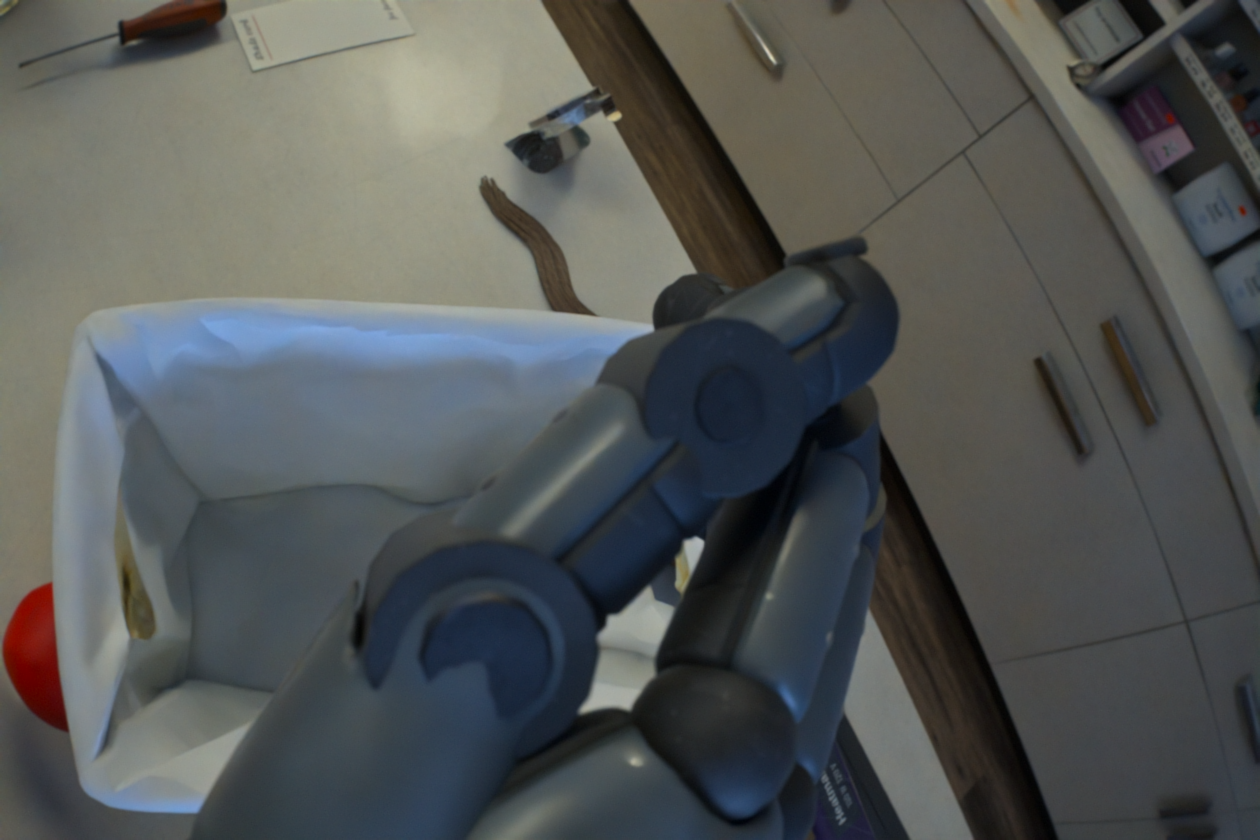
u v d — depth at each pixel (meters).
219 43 0.409
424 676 0.067
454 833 0.065
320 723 0.066
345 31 0.454
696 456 0.079
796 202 1.698
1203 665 1.201
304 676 0.070
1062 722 1.526
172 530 0.276
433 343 0.264
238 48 0.414
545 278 0.457
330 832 0.061
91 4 0.370
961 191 1.363
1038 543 1.471
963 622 1.790
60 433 0.190
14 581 0.272
